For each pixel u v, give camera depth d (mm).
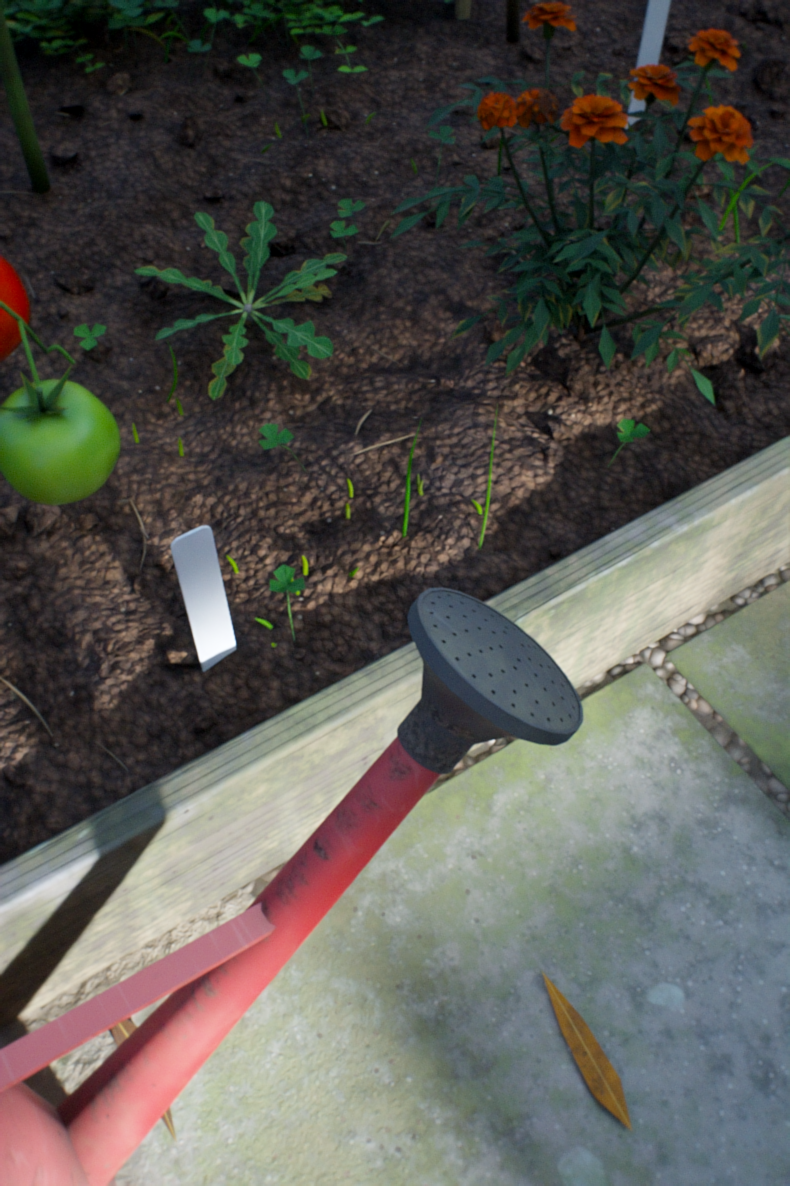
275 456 693
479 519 650
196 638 584
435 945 620
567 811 667
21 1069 392
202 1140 563
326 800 620
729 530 671
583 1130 567
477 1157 560
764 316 776
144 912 590
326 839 421
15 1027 593
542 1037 593
